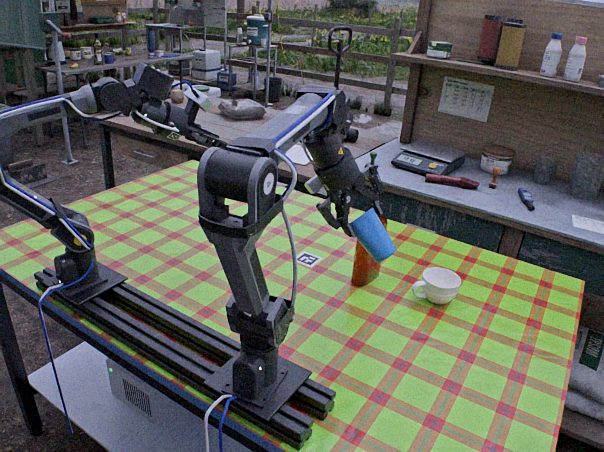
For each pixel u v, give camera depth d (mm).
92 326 993
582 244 1363
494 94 1854
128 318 964
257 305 699
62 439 1602
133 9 7625
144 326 945
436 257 1351
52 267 1184
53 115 869
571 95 1697
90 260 1026
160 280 1166
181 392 866
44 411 1705
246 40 6600
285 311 751
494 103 1866
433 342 1016
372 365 943
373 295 1164
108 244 1306
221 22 7052
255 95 6584
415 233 1480
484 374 933
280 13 22826
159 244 1324
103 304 999
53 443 1583
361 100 6519
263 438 773
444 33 1877
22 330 2096
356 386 890
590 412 1646
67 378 1562
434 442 780
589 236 1368
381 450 762
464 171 1819
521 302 1169
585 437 1577
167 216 1483
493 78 1834
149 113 960
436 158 1755
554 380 922
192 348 951
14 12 3736
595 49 1598
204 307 1081
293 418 768
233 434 838
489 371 941
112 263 1221
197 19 7281
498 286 1231
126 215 1473
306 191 1867
